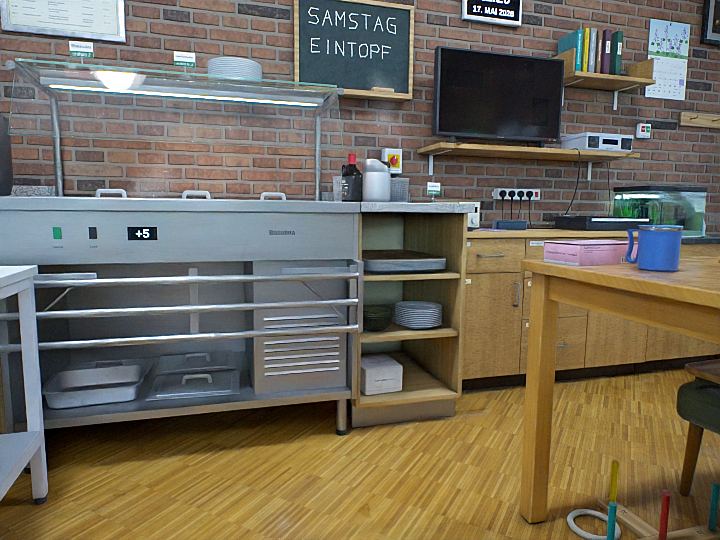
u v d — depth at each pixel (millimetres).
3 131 1680
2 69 2015
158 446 1804
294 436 1895
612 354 2551
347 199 2220
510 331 2359
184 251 1647
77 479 1579
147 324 2263
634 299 1027
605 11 2781
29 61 1612
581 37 2559
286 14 2297
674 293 890
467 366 2315
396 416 2026
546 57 2706
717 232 3213
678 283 910
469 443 1852
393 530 1342
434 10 2496
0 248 1496
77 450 1768
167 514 1403
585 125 2832
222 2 2214
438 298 2191
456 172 2636
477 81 2421
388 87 2463
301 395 1835
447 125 2404
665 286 908
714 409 1391
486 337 2326
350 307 1765
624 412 2156
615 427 2004
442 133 2402
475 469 1665
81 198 1525
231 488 1537
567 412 2150
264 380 1837
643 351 2608
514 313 2354
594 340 2508
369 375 1993
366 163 2117
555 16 2696
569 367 2484
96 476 1598
